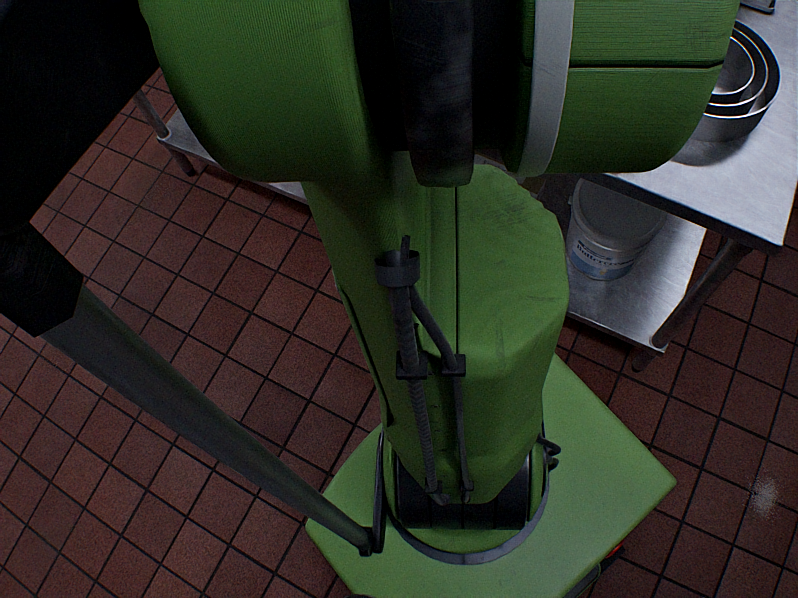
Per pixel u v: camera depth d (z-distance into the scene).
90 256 2.143
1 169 0.091
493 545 0.601
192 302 2.021
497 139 0.129
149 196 2.211
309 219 2.093
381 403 0.372
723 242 1.887
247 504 1.749
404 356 0.216
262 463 0.244
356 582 0.699
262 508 1.740
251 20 0.093
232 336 1.958
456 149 0.113
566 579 0.674
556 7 0.088
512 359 0.241
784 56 1.064
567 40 0.091
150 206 2.193
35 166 0.100
